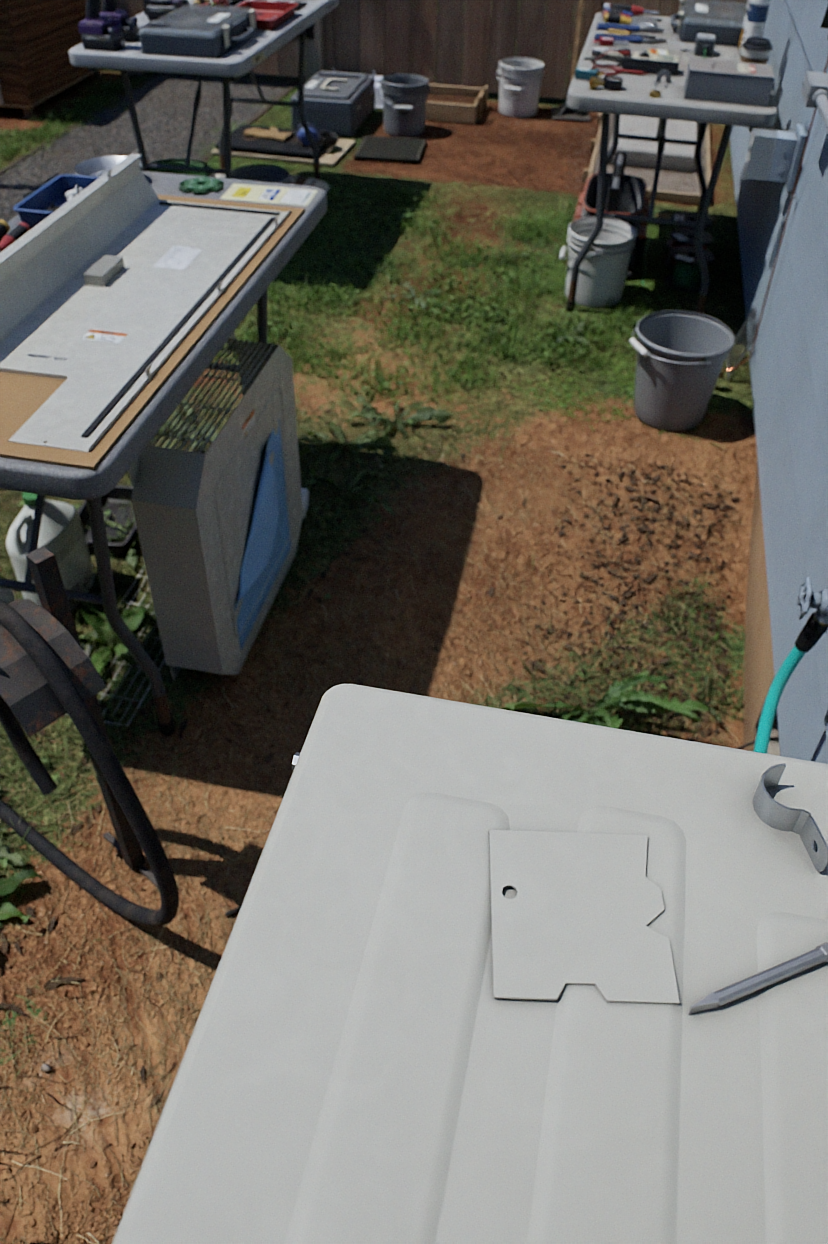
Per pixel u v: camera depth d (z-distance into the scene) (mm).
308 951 404
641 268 3743
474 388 3044
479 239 3909
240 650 2110
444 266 3708
